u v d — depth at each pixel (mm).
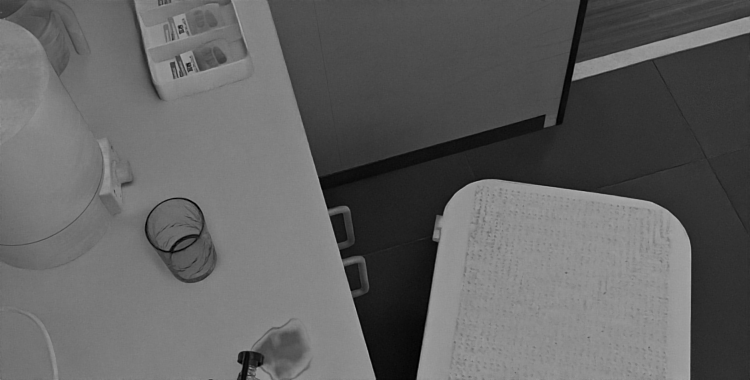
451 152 2161
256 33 1327
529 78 2000
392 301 1993
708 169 2106
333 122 1935
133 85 1294
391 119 1985
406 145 2089
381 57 1797
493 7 1764
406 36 1764
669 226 1390
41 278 1149
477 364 1302
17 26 1011
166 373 1075
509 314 1337
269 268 1135
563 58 1972
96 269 1150
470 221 1419
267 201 1184
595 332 1314
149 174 1217
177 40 1281
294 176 1200
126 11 1365
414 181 2142
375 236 2076
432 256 2041
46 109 982
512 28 1835
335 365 1066
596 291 1346
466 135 2124
